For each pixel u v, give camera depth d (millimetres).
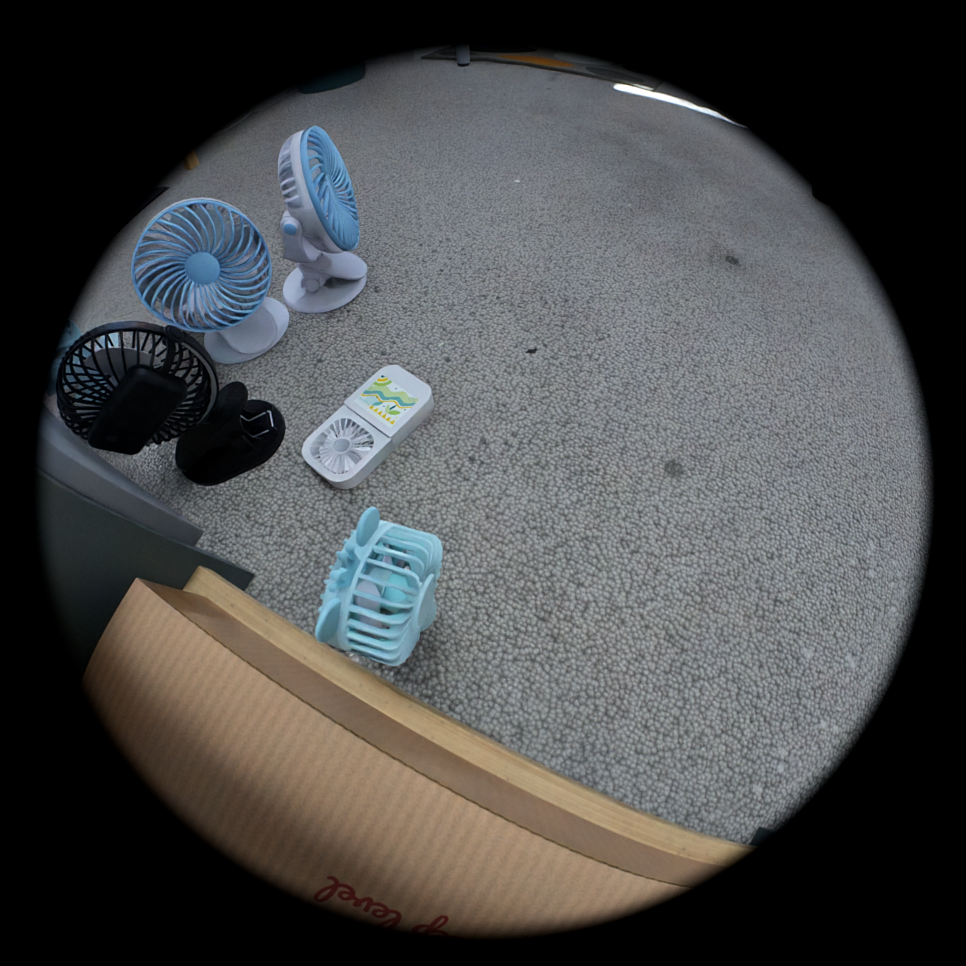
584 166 678
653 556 382
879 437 434
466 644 352
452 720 265
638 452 428
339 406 459
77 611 208
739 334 499
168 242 330
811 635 345
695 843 220
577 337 496
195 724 191
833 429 438
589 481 415
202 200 327
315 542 393
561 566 379
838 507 398
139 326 280
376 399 433
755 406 452
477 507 405
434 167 681
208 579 298
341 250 456
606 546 387
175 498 415
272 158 739
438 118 784
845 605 355
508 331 502
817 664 334
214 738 188
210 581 298
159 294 379
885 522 389
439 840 171
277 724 192
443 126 763
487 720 327
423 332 504
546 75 934
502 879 163
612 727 322
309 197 377
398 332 505
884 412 450
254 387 475
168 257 342
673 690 332
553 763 312
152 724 189
